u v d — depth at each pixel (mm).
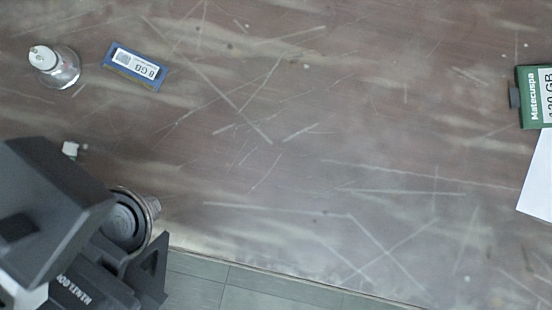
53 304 247
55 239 171
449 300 506
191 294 1232
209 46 526
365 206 513
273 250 507
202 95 521
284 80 524
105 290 250
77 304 243
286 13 531
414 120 523
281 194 513
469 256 510
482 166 519
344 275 506
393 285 506
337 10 533
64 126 515
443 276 508
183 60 524
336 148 518
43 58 474
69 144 498
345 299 1237
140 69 518
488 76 529
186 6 530
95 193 181
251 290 1235
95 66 522
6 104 516
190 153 515
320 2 533
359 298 1238
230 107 520
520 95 520
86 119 516
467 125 523
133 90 520
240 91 522
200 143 516
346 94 524
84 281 253
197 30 528
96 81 520
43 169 171
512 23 535
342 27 531
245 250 507
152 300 284
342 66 527
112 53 520
